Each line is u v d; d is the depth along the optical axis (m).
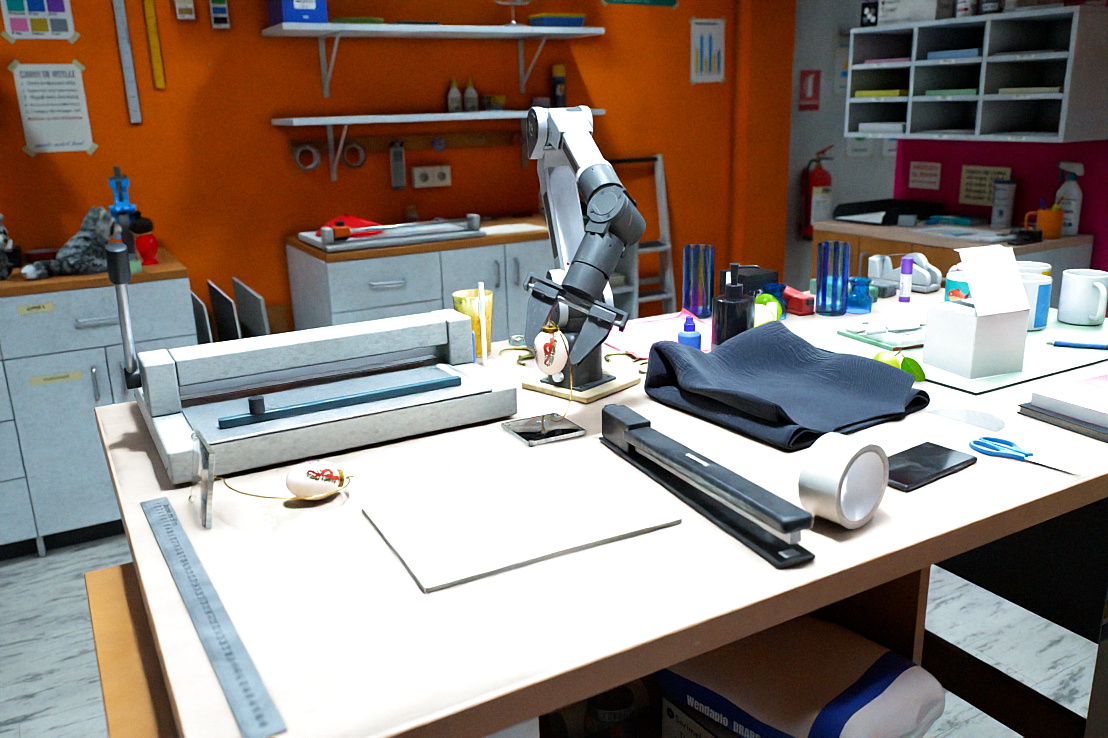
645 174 4.531
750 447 1.213
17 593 2.787
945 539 0.969
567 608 0.840
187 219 3.533
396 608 0.848
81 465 2.988
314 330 1.381
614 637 0.793
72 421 2.944
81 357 2.913
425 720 0.692
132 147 3.382
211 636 0.807
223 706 0.715
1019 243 3.024
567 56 4.172
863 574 0.913
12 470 2.890
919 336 1.632
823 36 4.890
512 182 4.182
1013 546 1.459
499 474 1.147
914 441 1.219
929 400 1.343
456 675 0.746
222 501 1.090
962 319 1.456
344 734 0.679
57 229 3.323
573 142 1.361
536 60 4.101
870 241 3.476
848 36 4.975
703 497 1.049
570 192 1.468
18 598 2.758
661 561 0.921
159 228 3.491
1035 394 1.299
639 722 1.340
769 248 4.915
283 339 1.332
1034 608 1.444
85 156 3.314
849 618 1.215
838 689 1.051
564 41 4.148
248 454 1.161
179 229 3.527
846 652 1.114
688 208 4.710
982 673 1.672
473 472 1.156
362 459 1.208
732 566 0.907
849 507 1.004
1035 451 1.174
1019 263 1.906
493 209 4.166
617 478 1.108
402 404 1.257
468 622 0.822
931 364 1.533
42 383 2.875
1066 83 2.880
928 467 1.111
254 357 1.291
